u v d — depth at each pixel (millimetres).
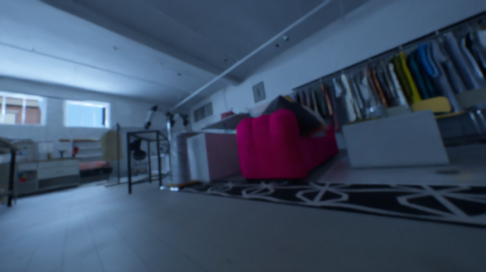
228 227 593
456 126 3156
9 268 524
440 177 807
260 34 4747
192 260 427
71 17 3142
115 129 6992
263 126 1253
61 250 602
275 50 5621
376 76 3757
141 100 8093
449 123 3215
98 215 1039
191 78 6699
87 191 2788
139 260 462
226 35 4594
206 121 9100
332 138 2626
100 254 529
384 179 913
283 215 628
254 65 6397
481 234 369
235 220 647
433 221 441
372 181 903
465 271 283
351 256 358
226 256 423
